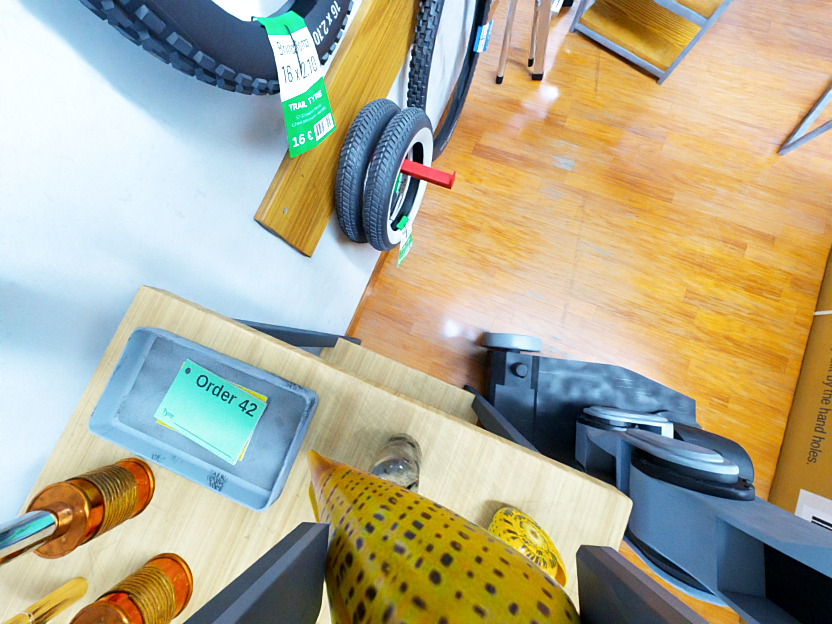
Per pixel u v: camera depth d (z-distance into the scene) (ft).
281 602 0.172
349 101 1.757
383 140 1.682
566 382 2.991
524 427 2.890
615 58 4.093
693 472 1.346
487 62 4.229
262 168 1.408
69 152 0.778
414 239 3.917
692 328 3.502
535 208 3.859
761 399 3.338
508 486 0.856
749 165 3.739
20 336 0.825
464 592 0.190
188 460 0.910
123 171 0.903
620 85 4.028
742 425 3.314
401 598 0.193
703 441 2.346
